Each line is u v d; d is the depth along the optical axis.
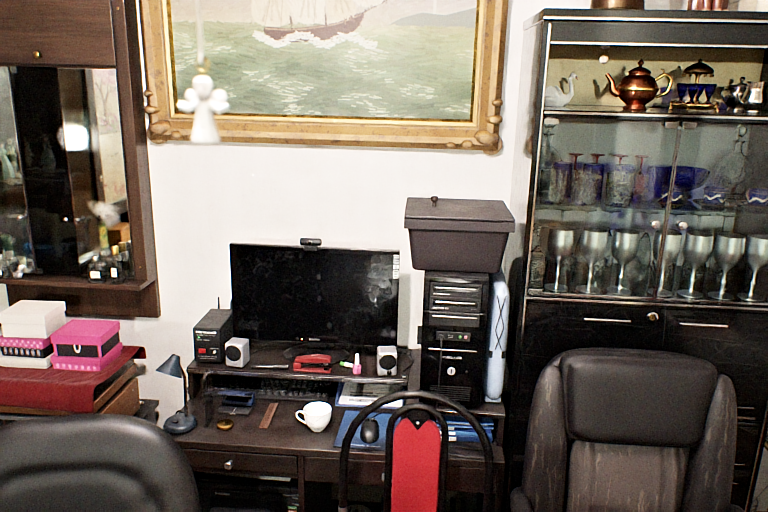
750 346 1.835
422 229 1.796
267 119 2.152
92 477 1.282
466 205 1.929
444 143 2.101
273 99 2.148
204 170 2.249
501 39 1.997
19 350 2.141
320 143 2.148
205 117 0.784
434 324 1.838
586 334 1.864
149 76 2.113
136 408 2.315
